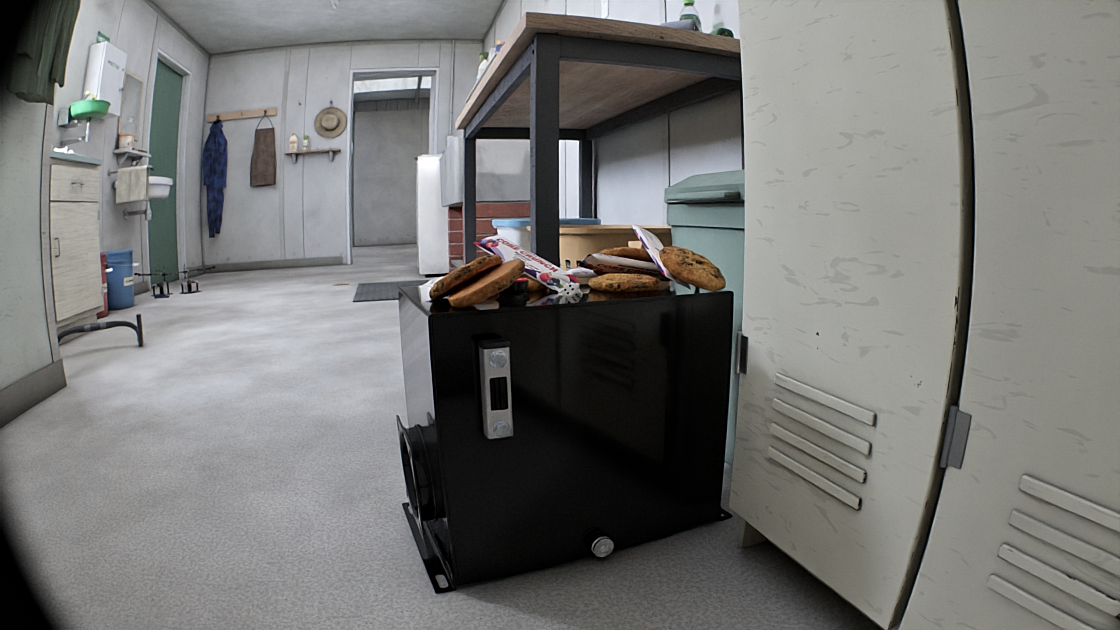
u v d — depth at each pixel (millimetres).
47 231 1090
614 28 1096
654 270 778
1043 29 247
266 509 749
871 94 419
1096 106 223
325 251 5427
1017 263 302
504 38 4514
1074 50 228
